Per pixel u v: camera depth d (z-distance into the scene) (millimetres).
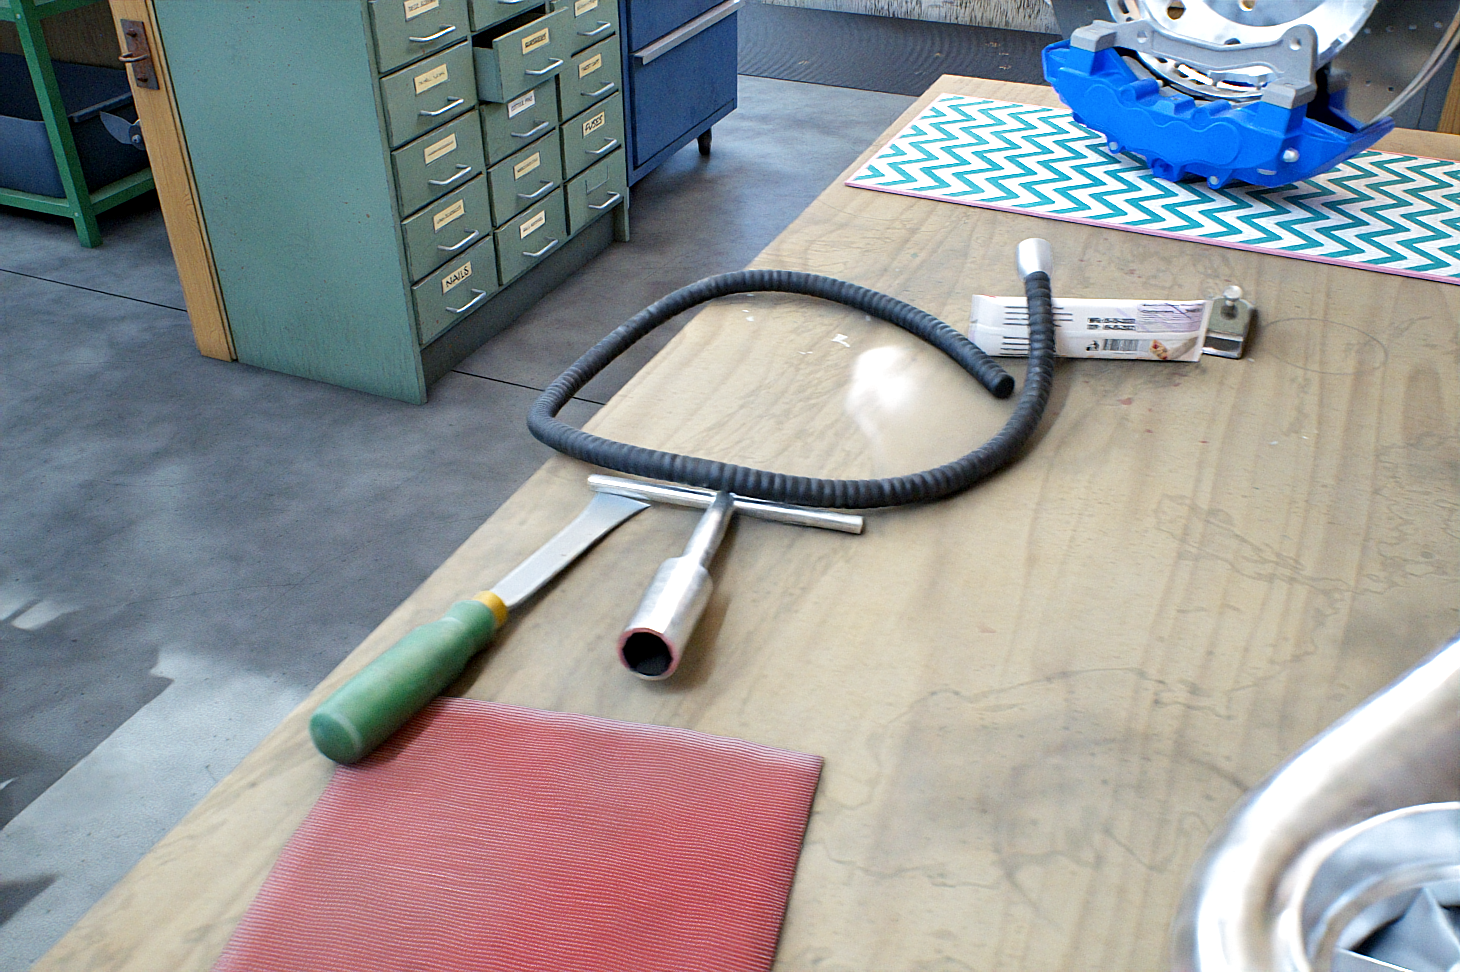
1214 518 714
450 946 483
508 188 2670
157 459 2409
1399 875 403
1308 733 578
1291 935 370
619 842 525
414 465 2390
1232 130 1031
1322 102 1022
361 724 546
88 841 1663
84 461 2404
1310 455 766
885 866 517
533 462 2397
